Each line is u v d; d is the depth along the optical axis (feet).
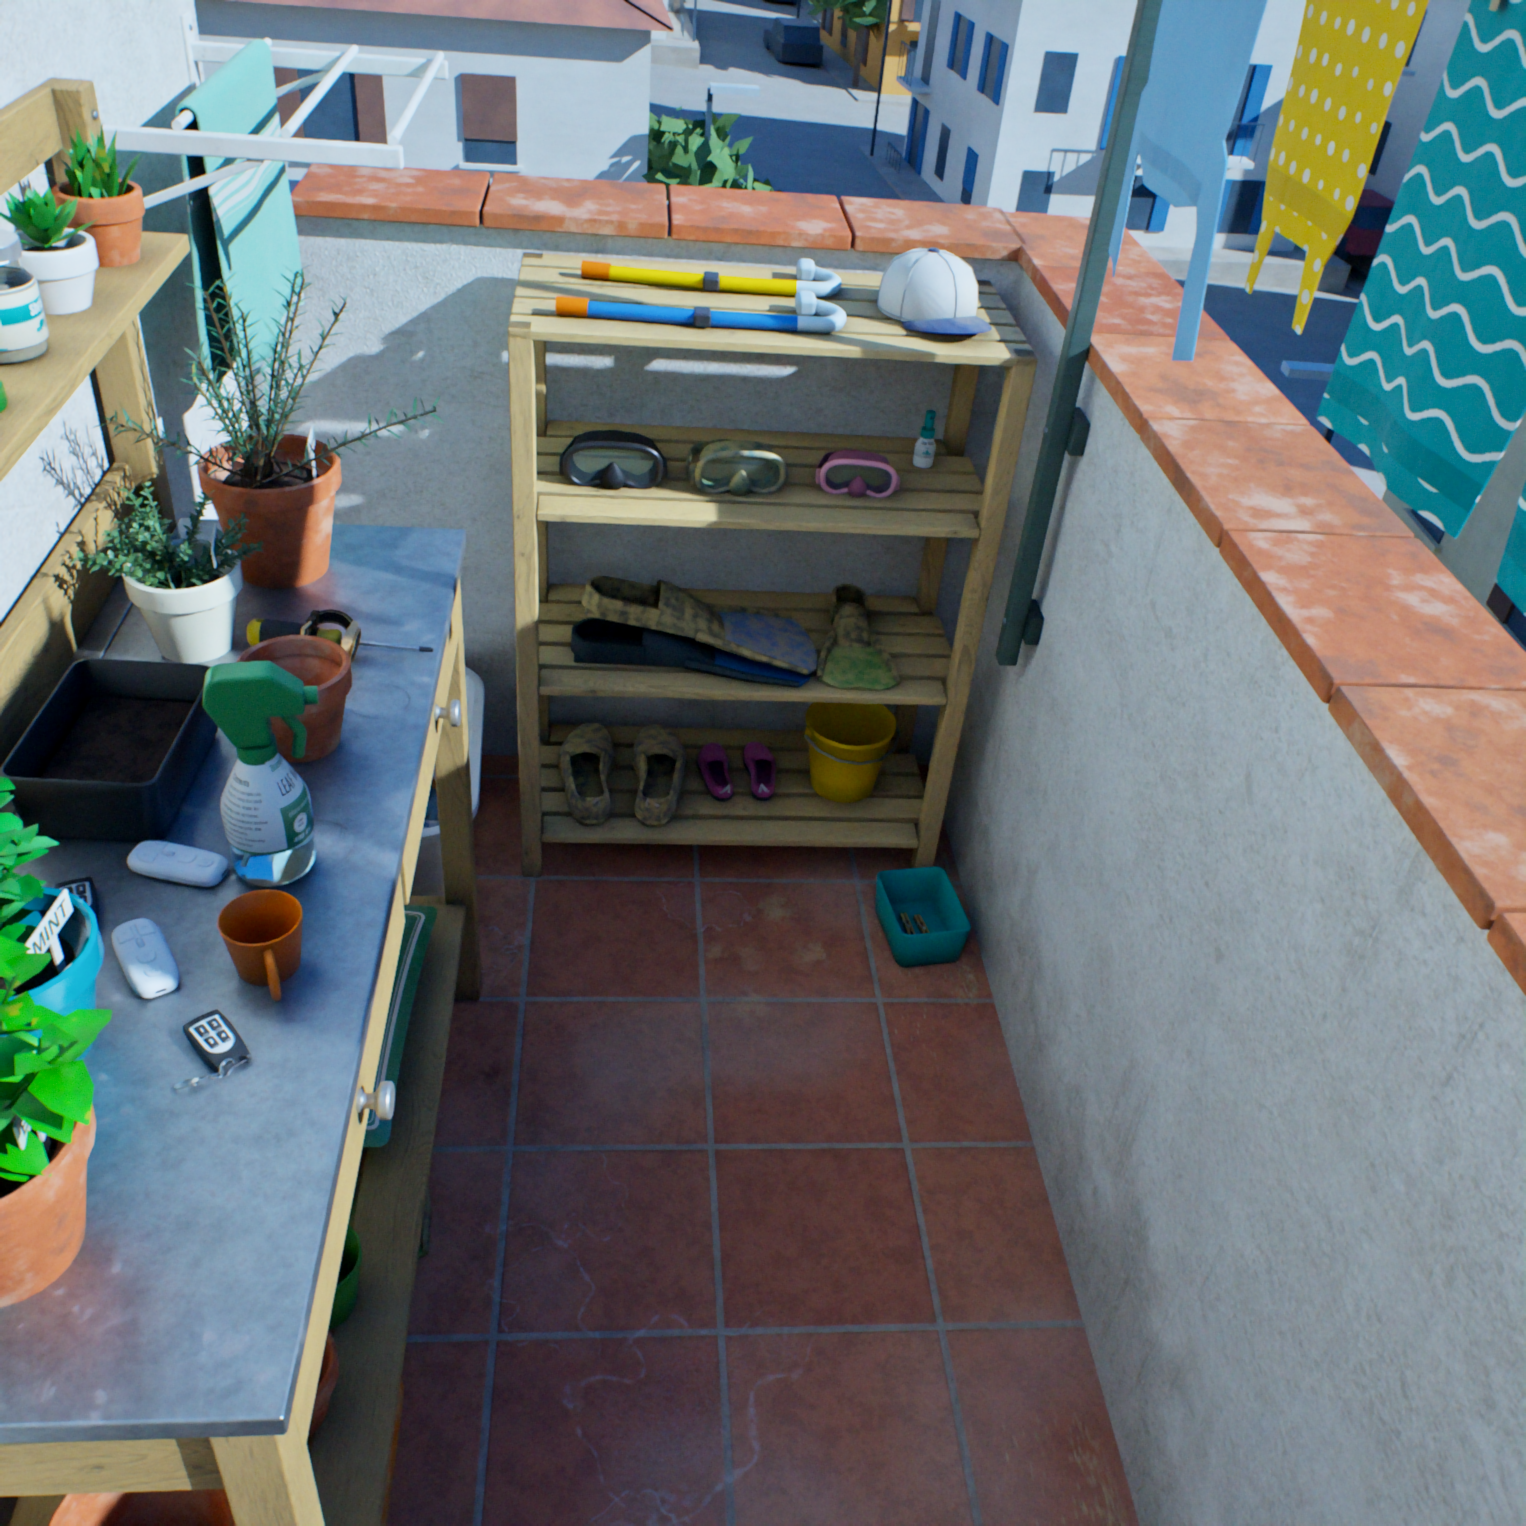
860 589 8.406
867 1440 5.763
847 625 8.104
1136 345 6.302
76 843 4.225
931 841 8.399
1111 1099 5.992
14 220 4.245
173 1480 3.130
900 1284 6.356
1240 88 3.945
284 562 5.409
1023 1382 6.025
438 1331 5.986
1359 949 4.045
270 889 4.137
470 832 6.833
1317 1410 4.222
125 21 5.638
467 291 7.418
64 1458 3.039
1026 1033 7.221
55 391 3.885
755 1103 7.117
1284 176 3.674
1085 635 6.455
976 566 7.270
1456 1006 3.578
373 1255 5.459
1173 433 5.511
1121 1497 5.663
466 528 8.252
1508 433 2.772
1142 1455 5.565
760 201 7.669
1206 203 4.145
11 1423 2.835
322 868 4.228
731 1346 6.044
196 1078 3.539
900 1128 7.067
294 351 7.542
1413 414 3.008
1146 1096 5.607
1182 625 5.356
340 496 8.070
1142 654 5.754
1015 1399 5.960
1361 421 3.298
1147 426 5.582
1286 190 3.660
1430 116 3.023
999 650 7.269
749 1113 7.063
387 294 7.396
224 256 5.681
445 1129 6.827
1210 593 5.111
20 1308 3.031
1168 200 4.441
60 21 4.992
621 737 8.990
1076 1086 6.439
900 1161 6.904
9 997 3.122
